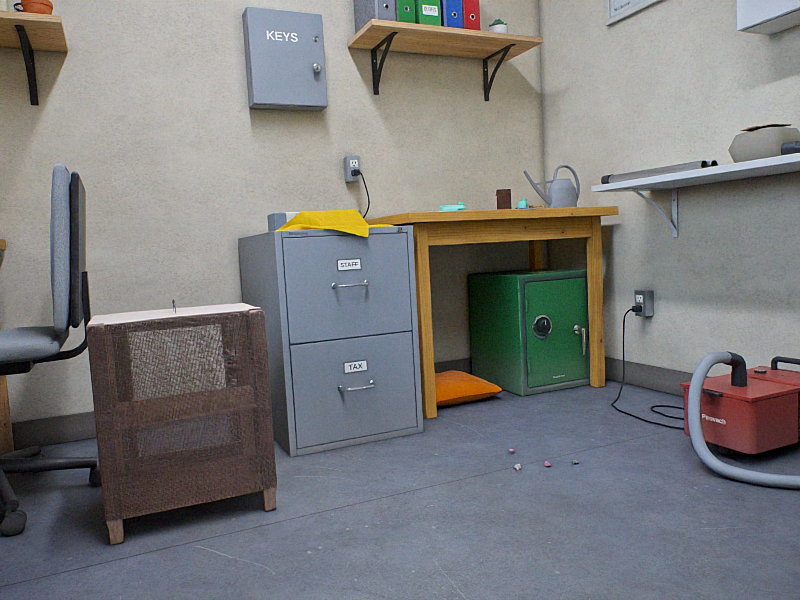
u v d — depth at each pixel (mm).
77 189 1582
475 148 2915
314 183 2603
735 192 2154
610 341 2769
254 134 2490
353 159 2617
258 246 2129
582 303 2674
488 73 2922
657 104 2424
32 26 1948
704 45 2215
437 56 2807
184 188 2392
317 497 1633
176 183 2379
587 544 1305
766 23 1879
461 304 2930
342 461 1902
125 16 2275
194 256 2420
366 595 1159
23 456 1851
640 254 2568
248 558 1325
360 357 2044
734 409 1697
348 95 2643
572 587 1148
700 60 2235
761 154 1821
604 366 2661
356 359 2039
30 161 2176
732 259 2187
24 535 1500
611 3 2580
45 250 2210
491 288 2712
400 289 2091
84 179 2248
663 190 2433
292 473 1822
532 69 3023
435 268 2862
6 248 2161
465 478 1709
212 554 1351
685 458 1769
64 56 2201
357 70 2654
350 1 2624
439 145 2836
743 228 2138
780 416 1702
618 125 2617
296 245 1935
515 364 2594
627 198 2606
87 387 2290
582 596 1117
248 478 1604
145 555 1364
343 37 2620
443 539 1362
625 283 2657
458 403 2479
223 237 2462
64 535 1487
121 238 2310
